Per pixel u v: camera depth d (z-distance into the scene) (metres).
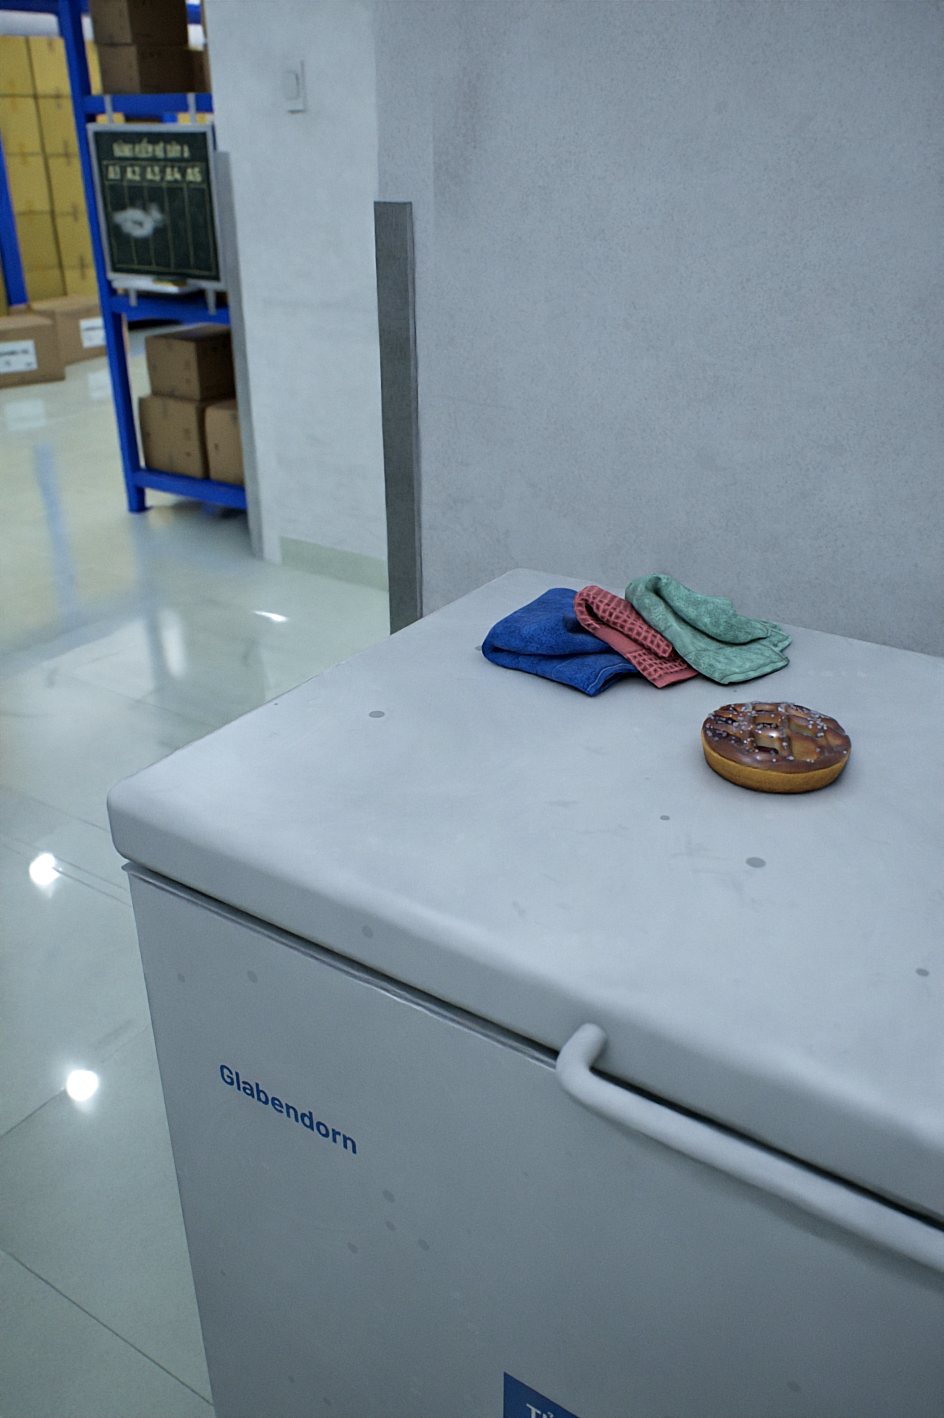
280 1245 0.982
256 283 3.453
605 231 1.218
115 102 3.668
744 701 0.987
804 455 1.190
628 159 1.177
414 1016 0.768
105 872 2.272
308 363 3.457
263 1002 0.859
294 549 3.764
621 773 0.880
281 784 0.868
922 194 1.044
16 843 2.365
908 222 1.058
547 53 1.182
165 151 3.607
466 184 1.285
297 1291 0.995
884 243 1.076
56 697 2.961
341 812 0.833
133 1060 1.818
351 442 3.479
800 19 1.045
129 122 8.076
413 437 1.441
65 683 3.034
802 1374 0.692
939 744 0.918
